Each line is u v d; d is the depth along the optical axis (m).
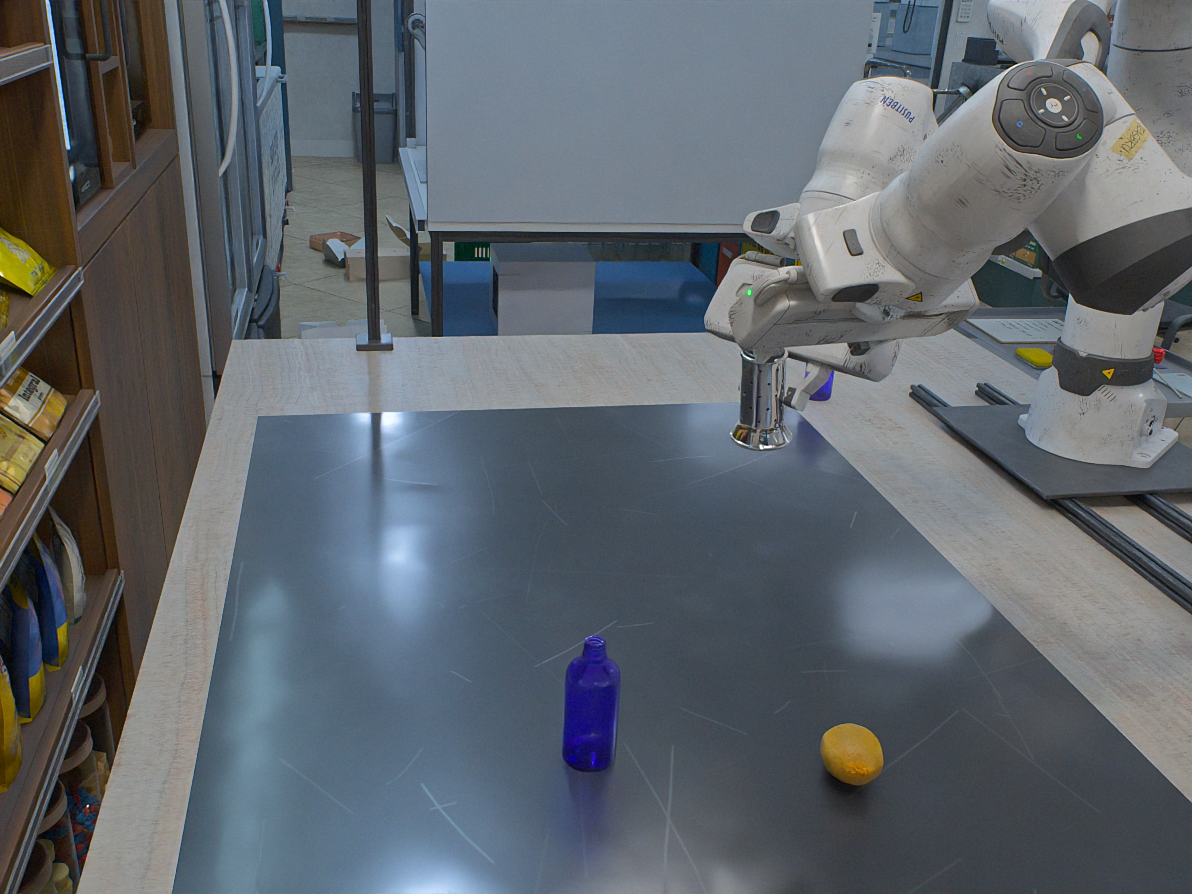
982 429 1.542
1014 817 0.859
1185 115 1.268
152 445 2.109
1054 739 0.951
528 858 0.794
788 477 1.422
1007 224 0.710
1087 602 1.170
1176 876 0.811
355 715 0.933
